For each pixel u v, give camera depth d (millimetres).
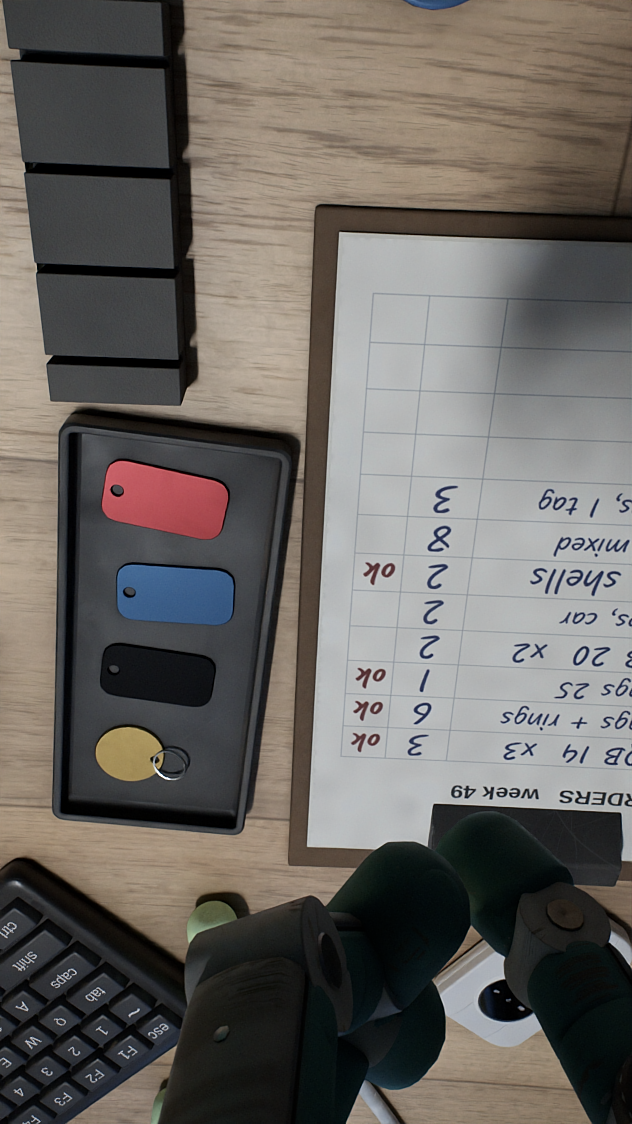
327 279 359
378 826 477
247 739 443
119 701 445
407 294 359
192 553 410
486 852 188
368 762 459
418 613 422
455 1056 560
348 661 434
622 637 427
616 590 417
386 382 375
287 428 389
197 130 340
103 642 430
